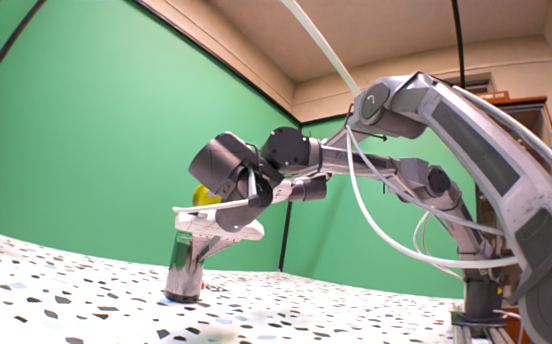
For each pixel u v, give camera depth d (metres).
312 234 1.320
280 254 1.383
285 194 0.518
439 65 1.818
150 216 0.805
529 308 0.070
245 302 0.580
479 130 0.143
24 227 0.454
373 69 2.255
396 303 0.730
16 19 0.362
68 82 0.574
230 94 1.155
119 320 0.285
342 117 1.441
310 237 1.322
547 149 0.126
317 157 0.322
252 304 0.572
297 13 0.794
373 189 1.184
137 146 0.781
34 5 0.417
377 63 2.246
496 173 0.124
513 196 0.106
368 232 1.128
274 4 1.805
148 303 0.401
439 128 0.186
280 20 1.975
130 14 0.729
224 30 1.978
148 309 0.370
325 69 2.550
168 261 0.842
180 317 0.378
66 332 0.190
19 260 0.317
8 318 0.143
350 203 1.240
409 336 0.399
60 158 0.563
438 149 1.026
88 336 0.206
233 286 0.753
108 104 0.692
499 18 1.302
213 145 0.286
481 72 1.552
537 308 0.066
